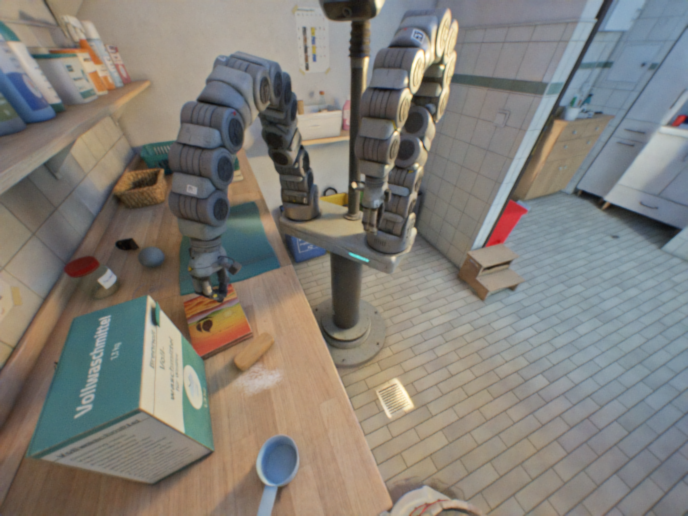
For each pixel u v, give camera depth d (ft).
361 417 4.136
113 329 1.128
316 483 1.302
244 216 3.337
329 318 5.088
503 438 3.897
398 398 4.337
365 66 2.359
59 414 0.868
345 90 5.755
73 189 2.867
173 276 2.494
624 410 4.177
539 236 7.963
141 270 2.566
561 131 7.787
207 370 1.764
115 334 1.108
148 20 3.993
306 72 5.243
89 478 1.327
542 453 3.750
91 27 3.202
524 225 8.454
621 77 8.034
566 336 5.240
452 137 5.906
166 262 2.658
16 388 1.645
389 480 3.534
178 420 1.124
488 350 5.017
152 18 3.996
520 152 4.685
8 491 1.295
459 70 5.275
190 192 1.415
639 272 6.674
